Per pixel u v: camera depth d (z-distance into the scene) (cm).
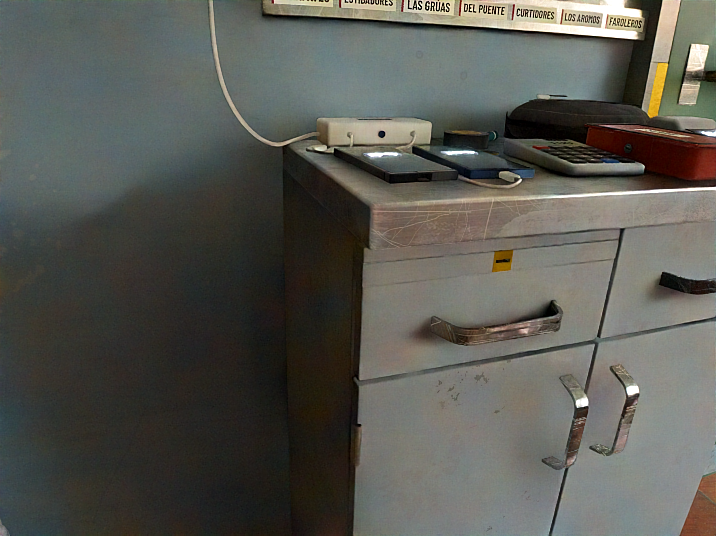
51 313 70.8
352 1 66.8
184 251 73.9
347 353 51.1
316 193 56.8
